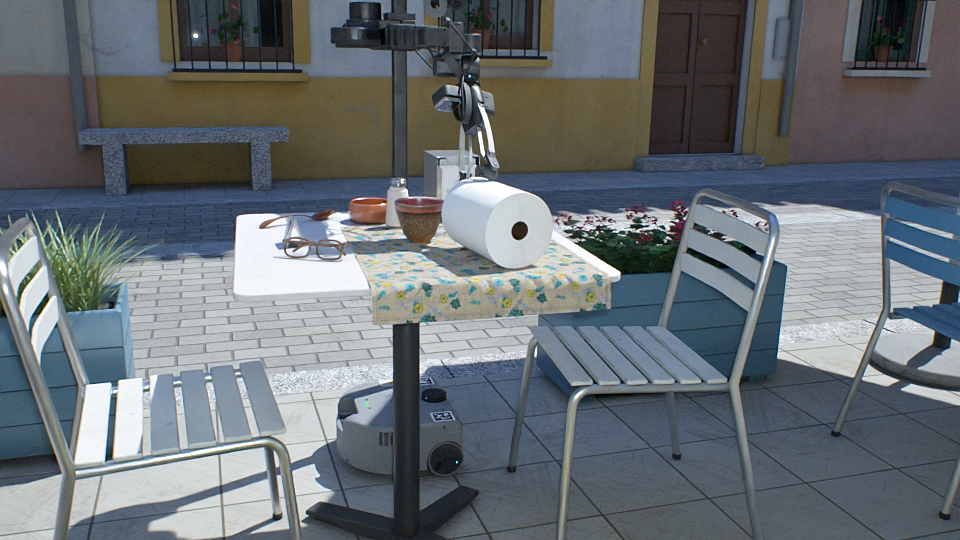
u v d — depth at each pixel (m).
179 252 4.785
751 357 3.028
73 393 2.366
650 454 2.517
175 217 5.721
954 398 2.963
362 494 2.266
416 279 1.533
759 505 2.248
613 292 2.794
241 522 2.125
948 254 2.200
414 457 1.942
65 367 2.342
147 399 2.835
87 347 2.347
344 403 2.482
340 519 2.081
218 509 2.181
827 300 4.104
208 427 1.648
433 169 2.040
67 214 5.754
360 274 1.566
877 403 2.910
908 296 4.195
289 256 1.672
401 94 2.358
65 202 6.154
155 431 1.633
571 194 6.872
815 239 5.411
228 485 2.301
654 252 2.839
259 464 2.416
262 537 2.063
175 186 6.895
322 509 2.133
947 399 2.954
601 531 2.114
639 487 2.329
